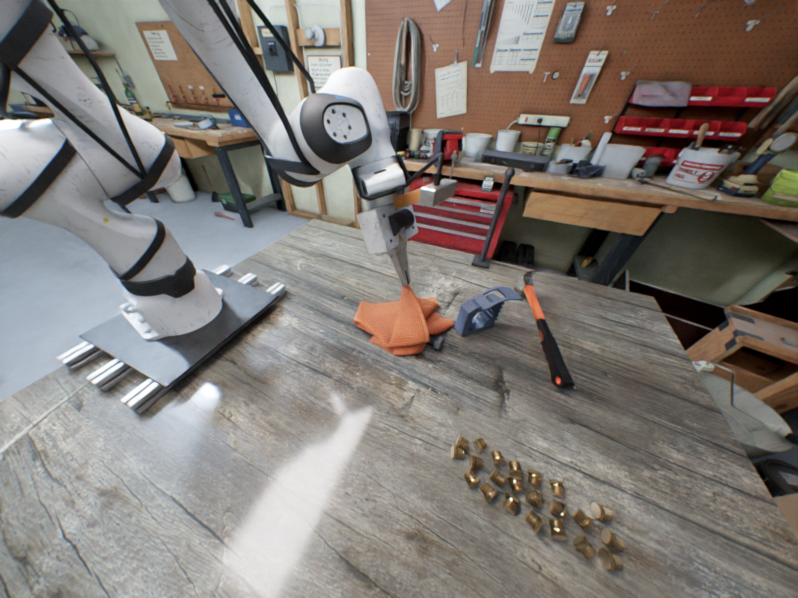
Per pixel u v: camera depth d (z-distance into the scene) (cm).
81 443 42.4
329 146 34.6
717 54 128.9
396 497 37.8
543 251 220.5
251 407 47.6
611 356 59.0
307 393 50.0
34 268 206.3
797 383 95.5
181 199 320.0
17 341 150.6
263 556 32.8
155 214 292.9
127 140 37.9
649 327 66.6
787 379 98.3
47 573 31.5
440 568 32.4
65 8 269.9
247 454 41.6
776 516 37.6
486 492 37.4
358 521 35.6
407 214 47.7
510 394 50.9
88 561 32.3
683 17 126.6
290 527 35.0
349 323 64.8
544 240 214.9
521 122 171.3
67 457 40.8
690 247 179.5
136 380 51.2
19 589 30.5
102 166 37.6
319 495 37.7
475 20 154.5
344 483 38.9
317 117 32.9
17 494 37.2
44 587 30.6
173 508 36.3
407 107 184.6
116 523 35.0
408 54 176.5
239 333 61.3
